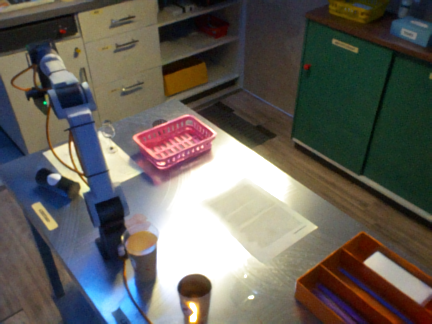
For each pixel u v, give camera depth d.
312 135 2.781
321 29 2.411
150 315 1.047
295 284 1.113
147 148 1.546
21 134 2.651
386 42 2.134
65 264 1.167
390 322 0.978
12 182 1.413
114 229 1.136
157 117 1.706
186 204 1.334
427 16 2.279
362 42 2.251
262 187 1.392
